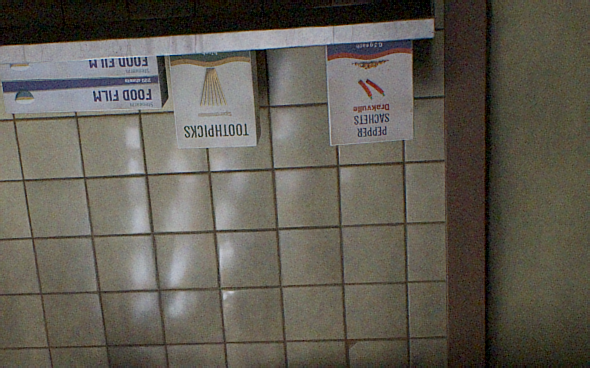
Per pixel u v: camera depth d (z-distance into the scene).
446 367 2.366
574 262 2.256
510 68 2.134
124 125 2.253
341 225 2.281
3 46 2.024
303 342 2.383
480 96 2.135
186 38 1.983
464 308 2.291
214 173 2.270
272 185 2.265
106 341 2.433
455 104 2.145
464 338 2.314
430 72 2.151
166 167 2.275
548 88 2.140
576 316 2.296
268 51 2.170
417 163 2.218
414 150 2.208
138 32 2.101
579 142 2.170
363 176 2.237
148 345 2.426
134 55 2.004
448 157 2.183
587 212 2.217
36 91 2.146
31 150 2.293
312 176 2.250
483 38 2.096
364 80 2.066
